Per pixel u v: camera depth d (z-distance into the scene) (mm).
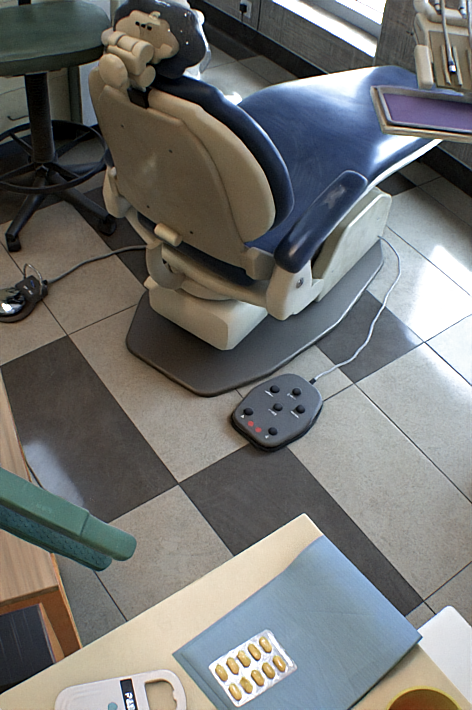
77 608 1598
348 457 1922
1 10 2068
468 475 1905
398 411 2034
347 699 709
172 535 1740
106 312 2208
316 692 713
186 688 711
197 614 766
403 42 2655
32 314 2184
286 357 2108
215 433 1945
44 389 2001
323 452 1928
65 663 717
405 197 2714
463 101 1706
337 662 732
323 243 2223
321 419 1999
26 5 2101
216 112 1326
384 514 1814
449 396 2082
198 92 1310
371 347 2188
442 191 2765
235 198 1478
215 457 1895
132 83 1344
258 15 3327
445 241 2556
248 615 766
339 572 776
